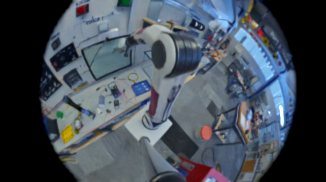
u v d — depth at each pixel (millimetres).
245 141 761
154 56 150
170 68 132
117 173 581
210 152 1331
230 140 1682
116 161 730
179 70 140
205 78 2804
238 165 1105
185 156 1173
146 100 1228
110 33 337
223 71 4239
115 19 301
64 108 261
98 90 551
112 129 910
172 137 1341
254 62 3075
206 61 1671
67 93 297
